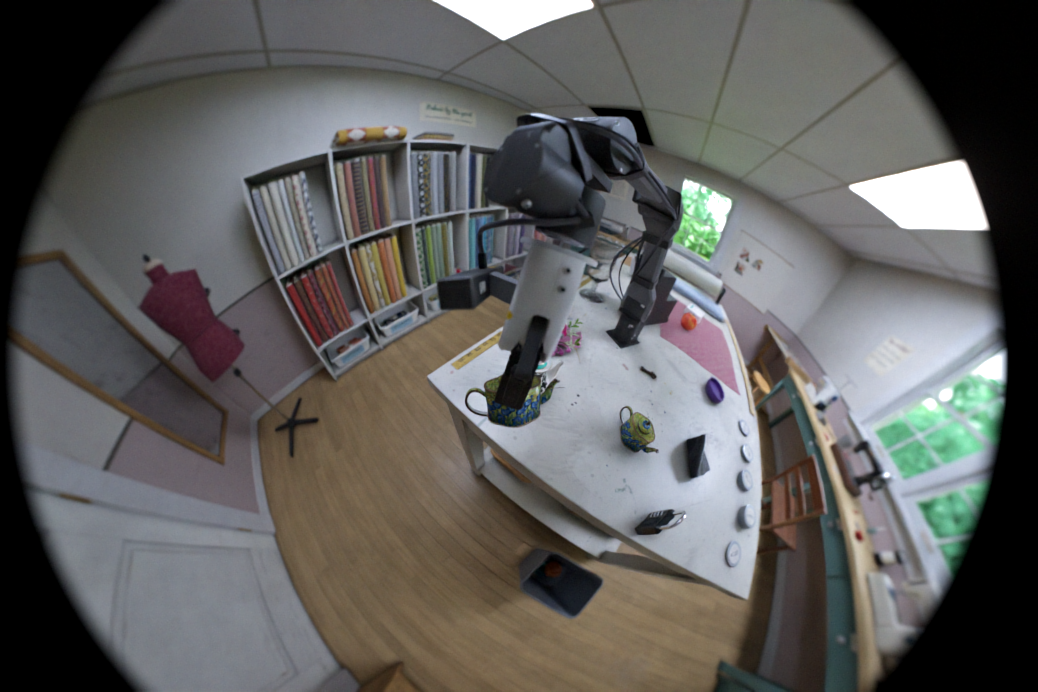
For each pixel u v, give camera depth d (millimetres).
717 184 1088
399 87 495
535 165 84
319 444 1025
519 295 157
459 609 496
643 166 107
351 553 597
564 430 374
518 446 350
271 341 960
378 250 1248
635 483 292
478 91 822
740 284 1559
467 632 394
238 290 574
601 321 629
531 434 367
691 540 184
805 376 694
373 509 833
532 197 103
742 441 310
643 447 319
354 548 626
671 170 1439
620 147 91
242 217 383
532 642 357
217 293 434
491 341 529
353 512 783
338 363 1406
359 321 1413
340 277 1266
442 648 301
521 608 520
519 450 344
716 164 856
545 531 856
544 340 169
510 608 520
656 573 287
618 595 512
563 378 461
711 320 793
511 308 164
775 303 1190
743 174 667
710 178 1109
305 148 441
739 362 561
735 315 1827
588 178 108
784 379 891
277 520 532
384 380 1488
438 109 819
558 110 1127
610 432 370
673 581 479
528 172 89
